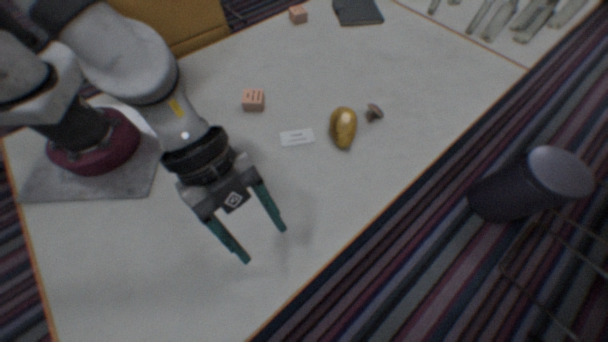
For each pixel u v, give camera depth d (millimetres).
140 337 369
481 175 1347
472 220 1217
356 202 482
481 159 1400
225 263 423
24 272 1084
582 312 1020
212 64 690
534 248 1150
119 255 429
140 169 505
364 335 975
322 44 741
